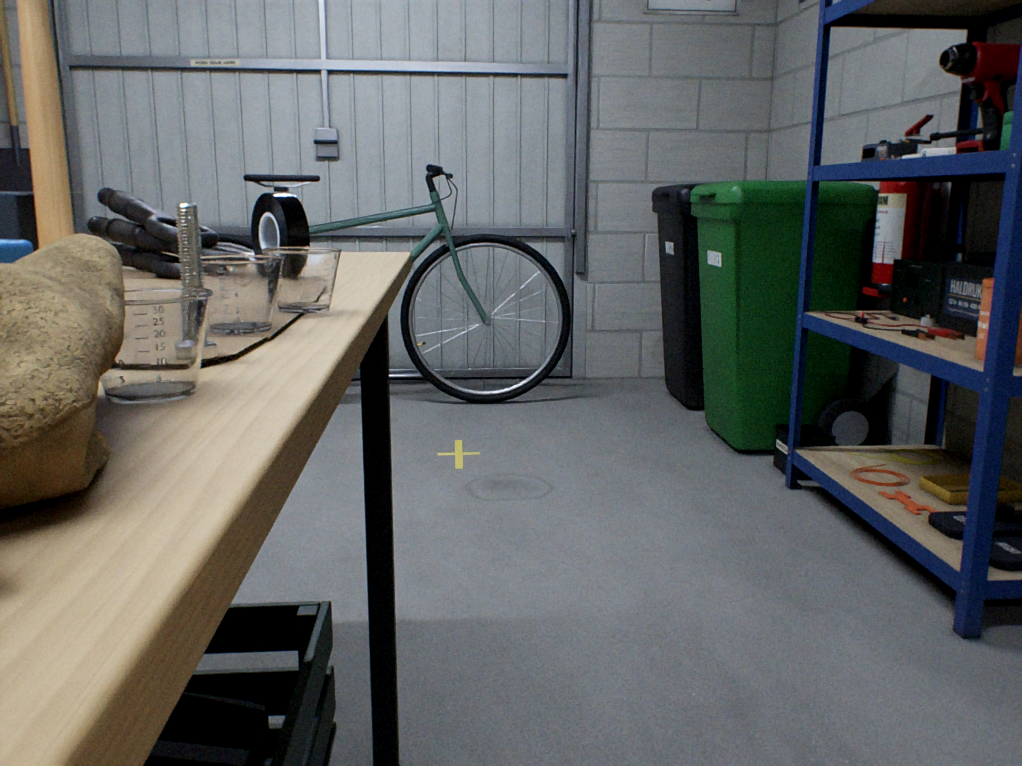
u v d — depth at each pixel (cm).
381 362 110.8
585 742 133.3
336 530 217.3
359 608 176.2
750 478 259.4
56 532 18.9
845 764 128.5
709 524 222.6
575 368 398.2
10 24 350.1
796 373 243.8
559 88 376.3
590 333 395.6
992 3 213.2
